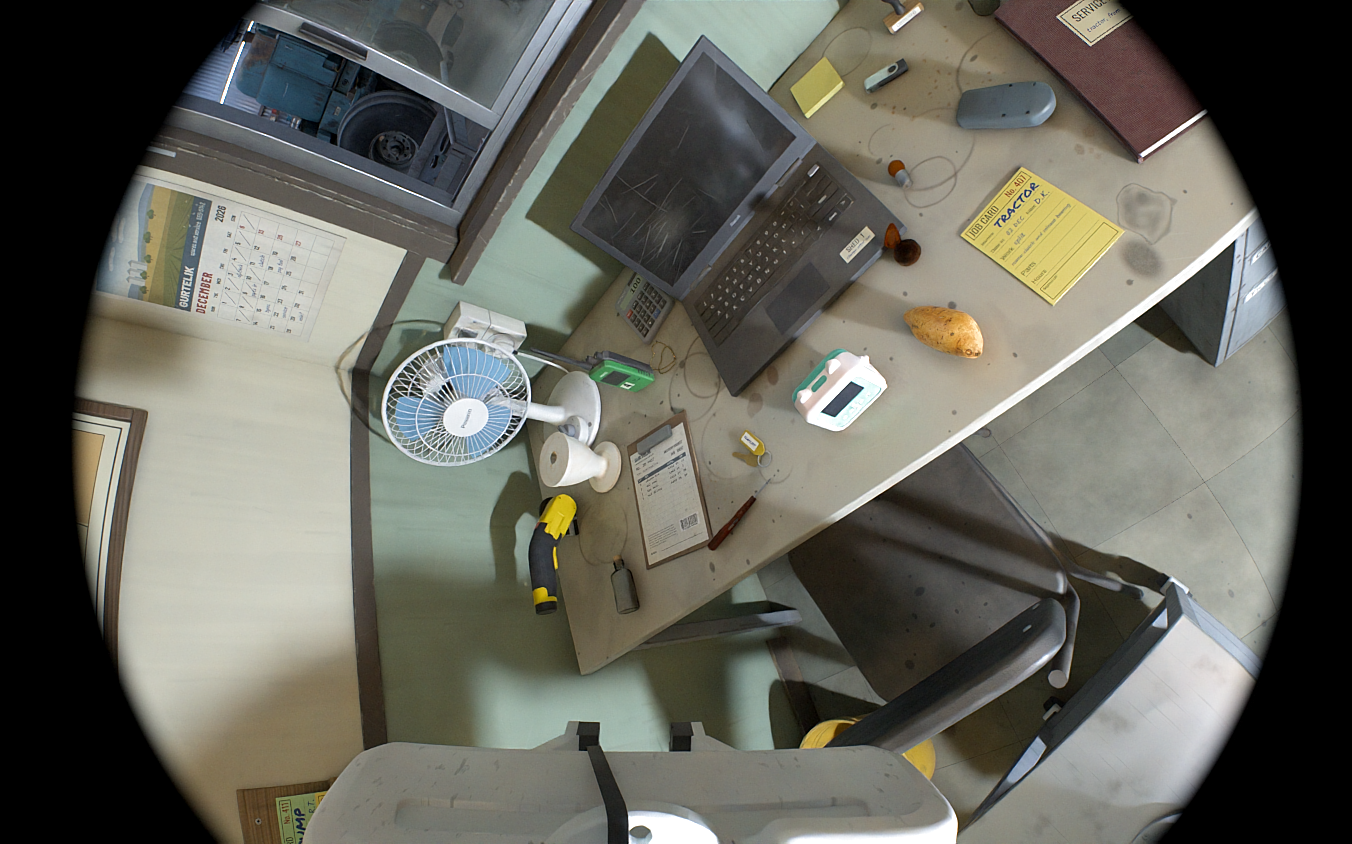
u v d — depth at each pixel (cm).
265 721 66.7
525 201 93.4
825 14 81.4
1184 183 45.9
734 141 77.2
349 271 92.1
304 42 399.2
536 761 17.8
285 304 92.0
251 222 77.8
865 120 75.2
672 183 80.6
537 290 110.6
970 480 85.2
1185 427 96.2
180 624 65.5
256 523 81.1
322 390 103.3
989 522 82.1
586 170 92.4
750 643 145.4
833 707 141.6
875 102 74.3
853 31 78.8
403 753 17.4
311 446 95.3
